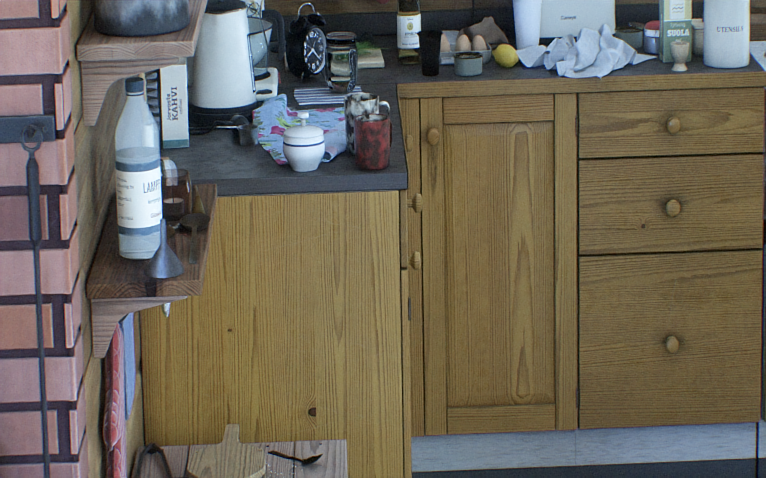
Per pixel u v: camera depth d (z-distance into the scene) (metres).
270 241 5.128
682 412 6.143
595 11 6.340
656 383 6.127
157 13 4.037
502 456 6.226
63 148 3.801
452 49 6.229
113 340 4.293
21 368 3.868
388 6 6.540
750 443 6.238
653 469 6.240
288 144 5.132
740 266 6.074
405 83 5.957
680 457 6.240
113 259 4.203
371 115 5.185
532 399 6.132
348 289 5.153
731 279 6.080
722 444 6.236
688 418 6.147
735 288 6.085
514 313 6.085
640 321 6.094
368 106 5.241
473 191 6.023
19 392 3.875
